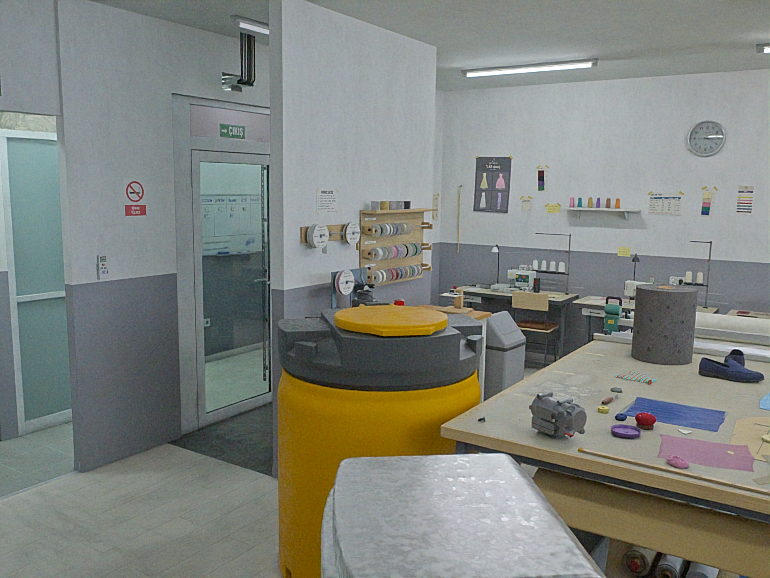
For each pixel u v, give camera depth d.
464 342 3.146
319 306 4.465
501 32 4.820
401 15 4.388
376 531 1.731
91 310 4.364
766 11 4.153
